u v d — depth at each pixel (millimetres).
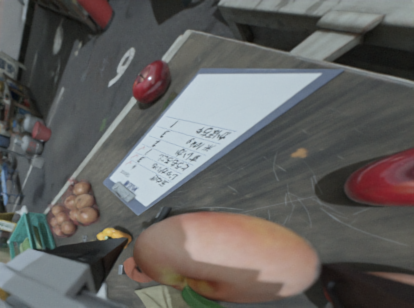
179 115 314
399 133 152
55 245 820
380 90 160
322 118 186
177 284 90
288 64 207
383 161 133
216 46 269
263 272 58
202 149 282
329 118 183
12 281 64
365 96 166
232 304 252
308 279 57
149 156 368
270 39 302
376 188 134
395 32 172
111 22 1288
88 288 73
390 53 204
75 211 574
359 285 50
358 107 169
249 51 237
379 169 132
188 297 83
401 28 166
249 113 233
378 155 160
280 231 61
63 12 1701
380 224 160
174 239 75
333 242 181
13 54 4096
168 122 332
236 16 285
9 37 4608
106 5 1209
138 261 101
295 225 202
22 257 81
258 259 58
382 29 176
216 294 73
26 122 2381
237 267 61
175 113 320
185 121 305
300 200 199
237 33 322
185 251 70
